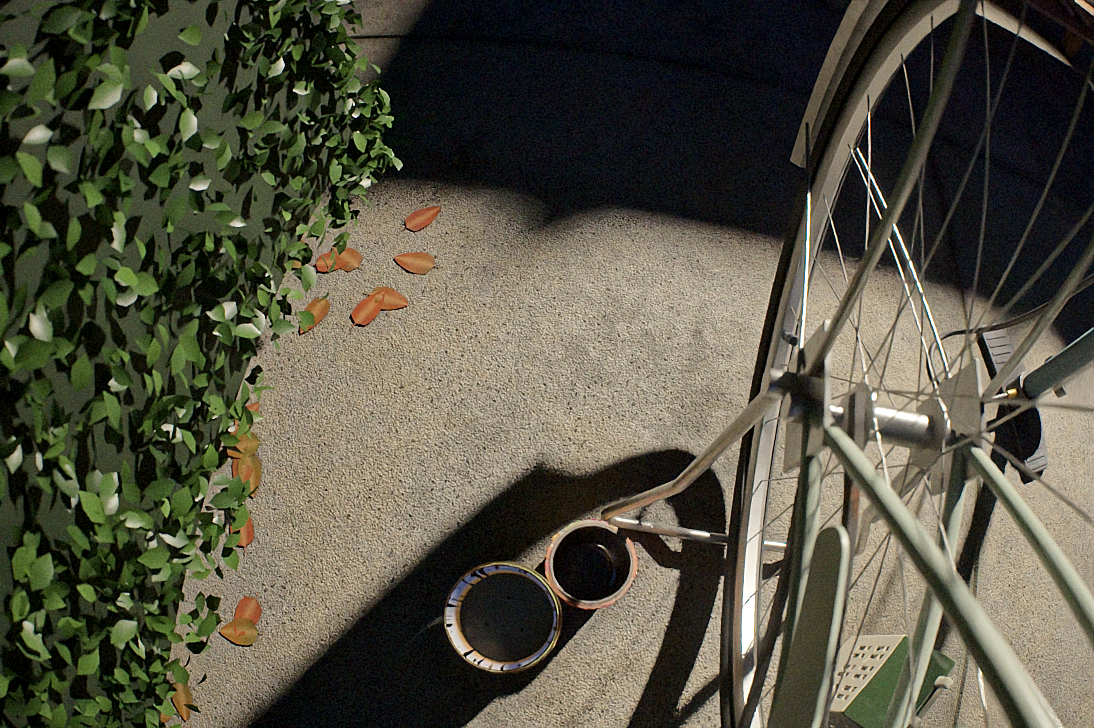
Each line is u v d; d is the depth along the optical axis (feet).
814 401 1.069
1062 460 2.180
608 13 3.349
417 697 1.931
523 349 2.436
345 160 1.846
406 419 2.332
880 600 2.011
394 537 2.158
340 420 2.333
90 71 0.723
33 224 0.684
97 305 1.049
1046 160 3.008
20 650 0.809
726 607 1.824
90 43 0.776
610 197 2.725
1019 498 0.786
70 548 1.018
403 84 3.087
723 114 2.961
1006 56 3.549
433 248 2.630
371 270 2.595
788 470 1.156
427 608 2.059
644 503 1.884
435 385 2.383
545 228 2.660
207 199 1.378
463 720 1.899
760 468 1.997
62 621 0.898
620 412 2.331
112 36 0.752
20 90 0.647
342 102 1.979
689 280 2.550
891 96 3.114
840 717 1.517
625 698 1.924
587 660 1.982
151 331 1.267
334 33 1.603
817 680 0.784
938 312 2.494
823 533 0.932
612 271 2.569
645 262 2.586
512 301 2.520
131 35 0.862
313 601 2.062
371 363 2.424
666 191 2.740
